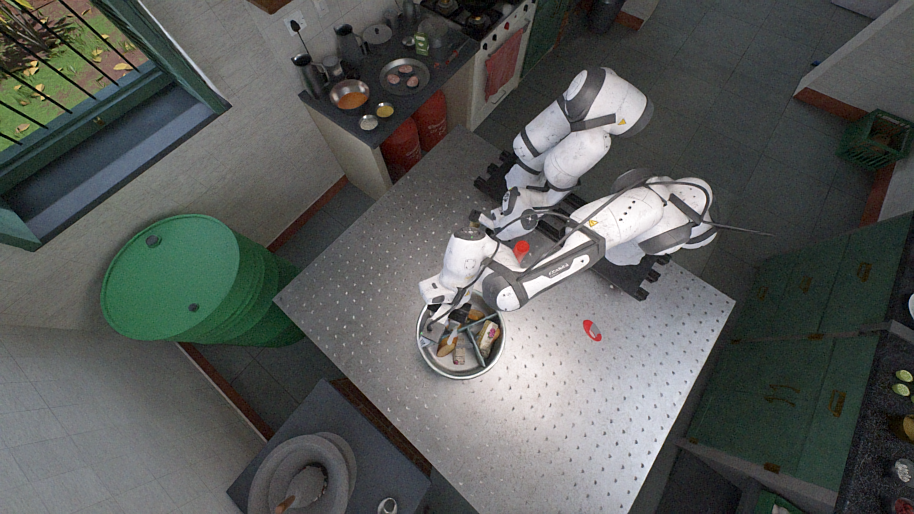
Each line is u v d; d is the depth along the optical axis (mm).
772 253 2213
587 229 566
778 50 2970
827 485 1079
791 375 1429
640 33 3084
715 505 1603
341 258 1269
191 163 1444
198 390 1698
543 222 1275
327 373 1949
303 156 1958
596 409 1056
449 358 1120
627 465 996
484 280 599
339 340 1149
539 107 2744
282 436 1346
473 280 666
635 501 1693
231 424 1649
